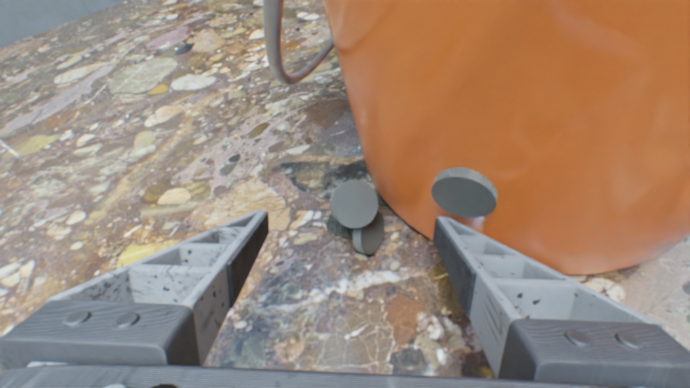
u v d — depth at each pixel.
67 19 0.633
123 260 0.195
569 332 0.070
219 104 0.294
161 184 0.235
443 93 0.099
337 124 0.257
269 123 0.267
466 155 0.113
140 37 0.414
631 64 0.071
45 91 0.348
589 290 0.087
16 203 0.239
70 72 0.371
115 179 0.244
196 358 0.079
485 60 0.084
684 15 0.062
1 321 0.178
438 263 0.172
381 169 0.167
